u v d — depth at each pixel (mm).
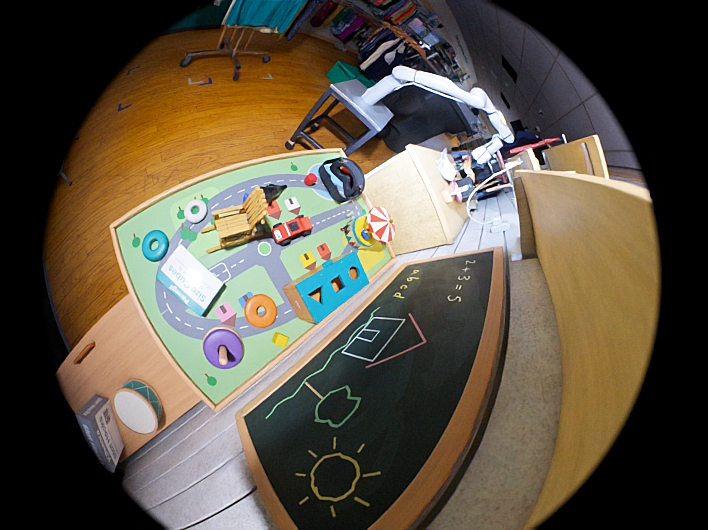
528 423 88
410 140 1713
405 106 1272
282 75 994
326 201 630
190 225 342
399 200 744
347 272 514
